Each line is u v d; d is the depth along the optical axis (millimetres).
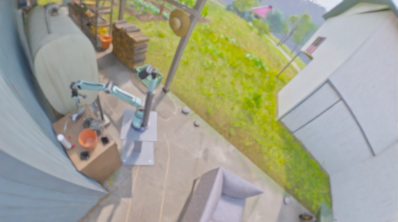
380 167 1866
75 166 739
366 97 2010
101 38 2356
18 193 161
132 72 2474
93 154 785
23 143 217
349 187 2587
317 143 3489
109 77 2153
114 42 2273
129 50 2149
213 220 1142
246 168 2308
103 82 2035
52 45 483
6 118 167
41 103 736
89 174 843
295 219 2004
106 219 1040
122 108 1946
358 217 1689
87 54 762
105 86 739
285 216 1972
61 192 400
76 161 694
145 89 2373
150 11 5159
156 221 1271
